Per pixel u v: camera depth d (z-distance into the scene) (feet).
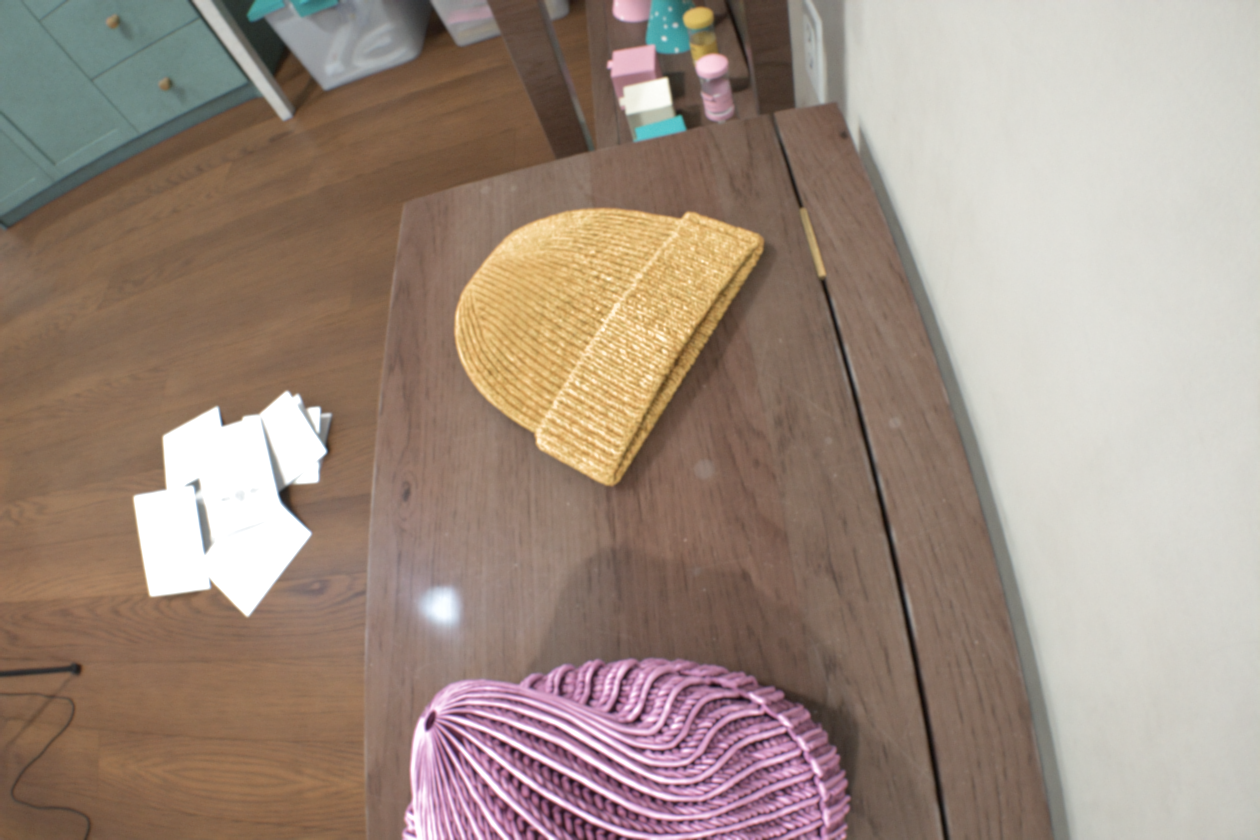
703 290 1.633
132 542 3.707
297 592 3.313
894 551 1.386
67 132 5.388
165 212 5.231
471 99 4.805
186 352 4.323
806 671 1.305
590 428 1.553
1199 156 0.565
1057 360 1.031
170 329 4.484
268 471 3.509
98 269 5.161
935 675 1.245
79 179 6.021
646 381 1.549
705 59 2.757
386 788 1.355
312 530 3.458
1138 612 0.849
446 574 1.555
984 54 1.025
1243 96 0.472
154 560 3.406
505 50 5.017
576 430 1.561
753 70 2.177
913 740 1.200
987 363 1.374
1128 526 0.863
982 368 1.411
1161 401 0.739
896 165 1.743
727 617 1.386
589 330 1.655
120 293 4.883
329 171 4.820
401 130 4.831
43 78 4.783
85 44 4.621
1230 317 0.574
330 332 4.055
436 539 1.600
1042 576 1.224
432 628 1.503
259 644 3.225
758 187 1.869
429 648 1.483
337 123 5.104
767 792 0.921
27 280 5.533
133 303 4.765
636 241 1.779
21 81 4.720
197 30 4.852
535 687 1.025
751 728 0.992
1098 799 0.992
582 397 1.581
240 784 2.900
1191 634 0.708
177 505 3.453
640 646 1.396
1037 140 0.929
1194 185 0.587
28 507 4.097
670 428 1.602
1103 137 0.744
